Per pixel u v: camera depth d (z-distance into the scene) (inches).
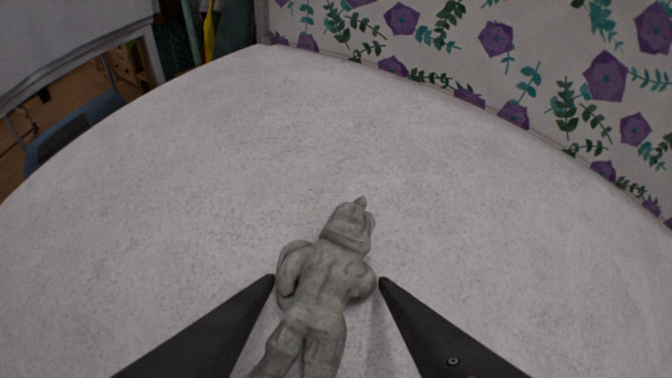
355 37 13.83
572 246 6.56
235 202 7.07
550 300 5.32
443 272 6.00
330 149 8.88
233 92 11.55
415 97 12.19
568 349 4.29
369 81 13.01
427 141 9.66
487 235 6.81
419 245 6.52
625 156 8.12
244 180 7.66
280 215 6.89
